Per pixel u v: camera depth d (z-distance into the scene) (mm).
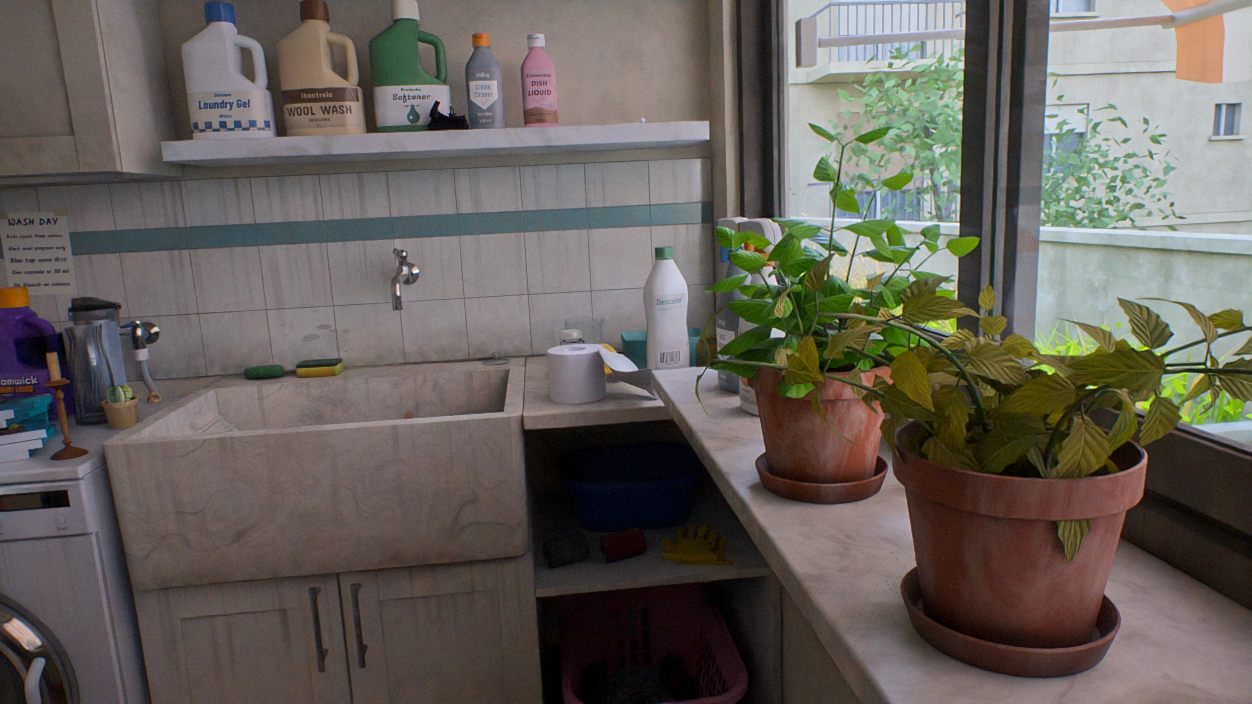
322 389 1872
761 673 1758
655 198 2006
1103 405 471
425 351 2011
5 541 1404
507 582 1572
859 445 781
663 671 2039
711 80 1961
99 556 1433
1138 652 518
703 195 2017
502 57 1916
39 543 1408
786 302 710
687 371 1424
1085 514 461
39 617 1431
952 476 485
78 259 1888
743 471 893
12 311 1701
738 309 768
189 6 1826
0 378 1706
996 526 481
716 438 1020
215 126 1716
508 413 1496
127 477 1423
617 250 2018
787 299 714
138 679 1537
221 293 1935
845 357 745
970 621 512
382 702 1588
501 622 1585
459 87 1917
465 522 1507
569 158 1973
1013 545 480
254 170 1901
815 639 1440
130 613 1524
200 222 1902
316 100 1729
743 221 1122
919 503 524
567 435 2096
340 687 1573
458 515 1503
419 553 1509
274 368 1912
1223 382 359
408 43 1738
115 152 1582
